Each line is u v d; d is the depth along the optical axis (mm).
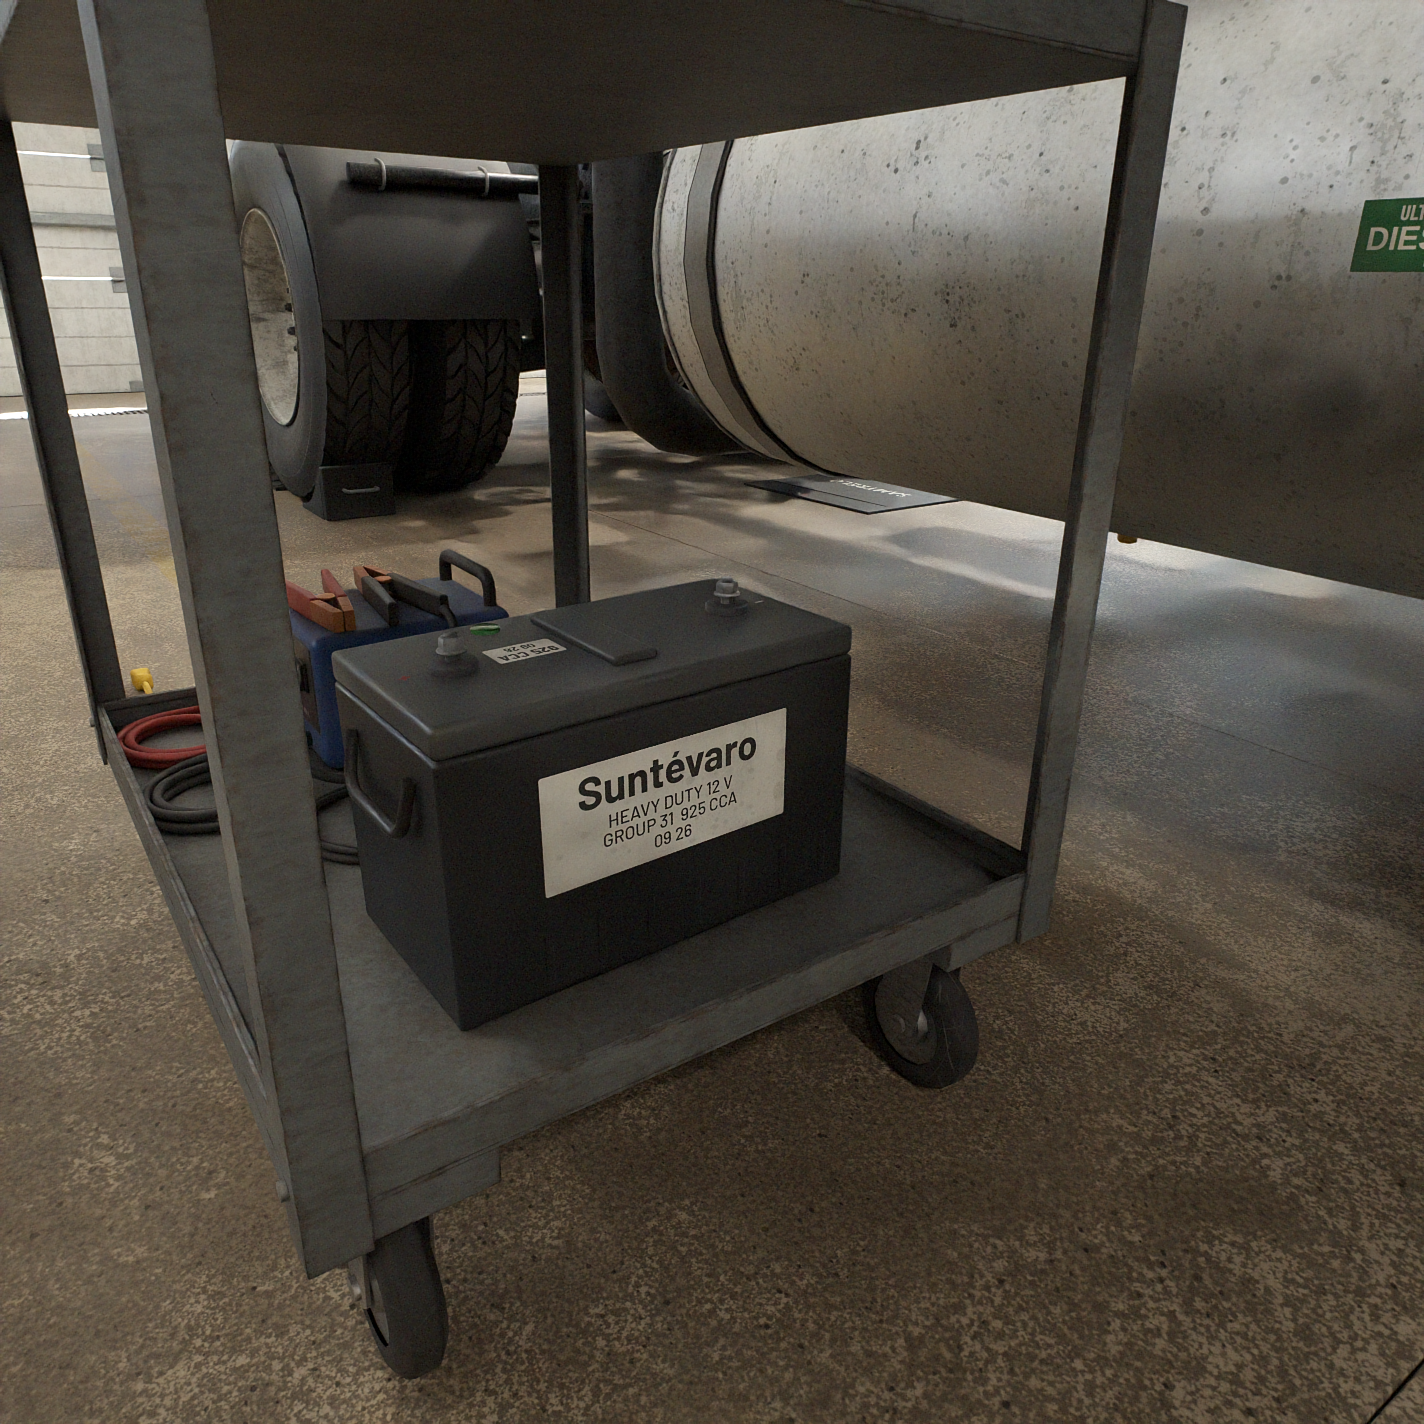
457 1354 692
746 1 502
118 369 6230
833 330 1307
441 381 3047
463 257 2858
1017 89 710
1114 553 2839
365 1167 554
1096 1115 901
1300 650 2090
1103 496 726
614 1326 712
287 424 3222
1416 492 860
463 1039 682
